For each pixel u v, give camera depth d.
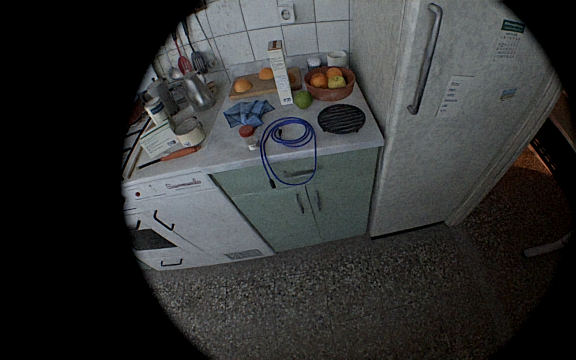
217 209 0.741
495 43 0.444
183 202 0.667
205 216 0.758
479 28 0.409
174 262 1.025
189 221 0.760
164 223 0.739
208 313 1.017
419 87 0.467
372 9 0.565
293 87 0.797
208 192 0.659
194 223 0.777
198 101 0.724
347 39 0.900
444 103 0.557
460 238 1.319
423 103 0.550
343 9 0.797
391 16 0.458
